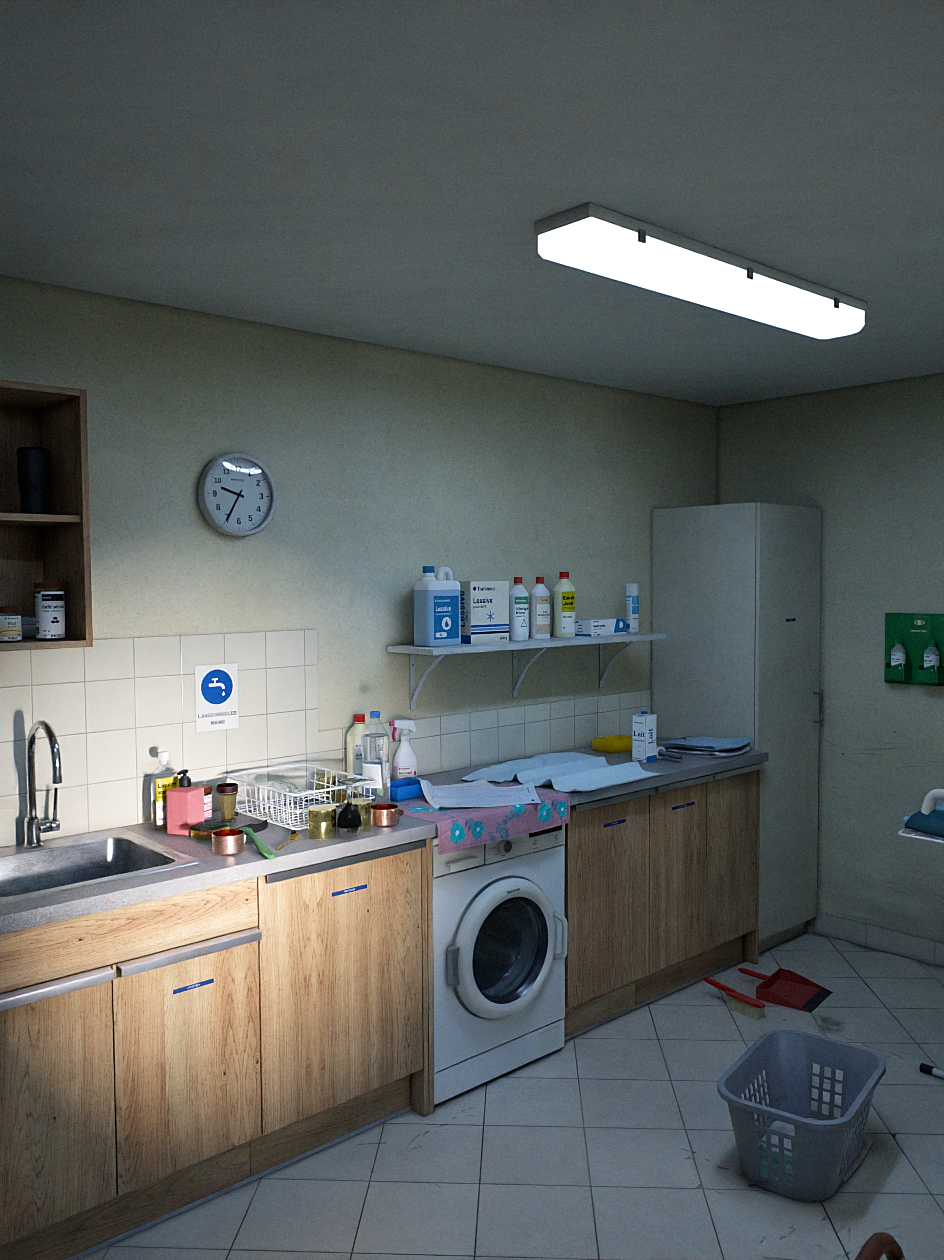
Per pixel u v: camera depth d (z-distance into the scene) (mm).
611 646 4565
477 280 2880
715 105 1820
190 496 3194
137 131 1910
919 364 4068
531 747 4236
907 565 4376
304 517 3474
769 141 1972
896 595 4416
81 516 2656
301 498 3464
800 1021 3811
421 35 1579
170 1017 2577
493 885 3303
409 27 1555
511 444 4112
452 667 3942
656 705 4747
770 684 4408
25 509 2655
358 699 3650
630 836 3775
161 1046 2563
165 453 3135
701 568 4535
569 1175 2839
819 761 4713
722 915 4189
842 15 1530
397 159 2045
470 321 3339
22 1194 2347
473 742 4018
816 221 2419
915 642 4354
